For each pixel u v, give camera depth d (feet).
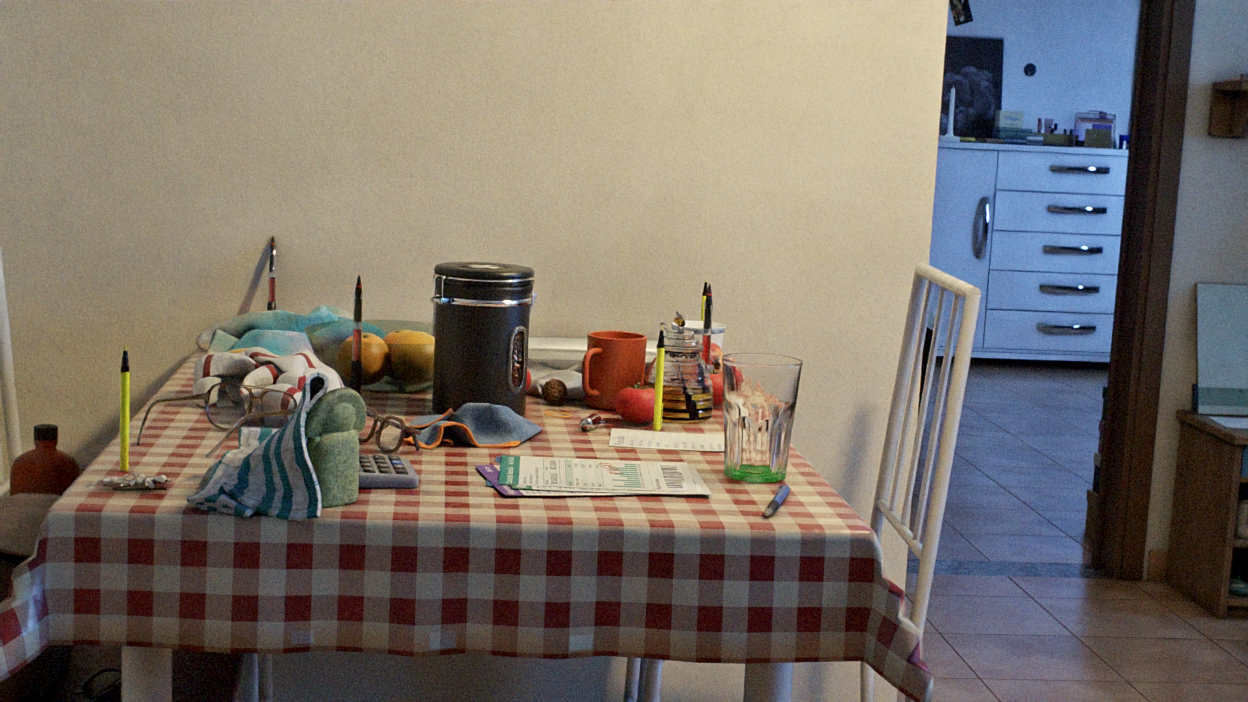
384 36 9.465
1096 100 28.533
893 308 9.915
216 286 9.580
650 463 6.727
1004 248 27.312
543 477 6.401
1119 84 28.527
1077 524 17.448
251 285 9.595
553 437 7.204
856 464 10.027
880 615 5.895
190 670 7.118
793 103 9.702
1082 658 13.180
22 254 9.469
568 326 9.774
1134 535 15.394
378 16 9.447
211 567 5.699
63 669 7.039
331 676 9.946
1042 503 18.302
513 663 10.024
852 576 5.900
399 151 9.559
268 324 8.877
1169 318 15.178
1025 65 28.349
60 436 9.625
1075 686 12.530
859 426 9.996
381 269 9.642
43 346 9.548
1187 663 13.186
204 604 5.704
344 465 5.866
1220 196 15.061
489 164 9.610
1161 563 15.461
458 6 9.475
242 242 9.558
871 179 9.799
